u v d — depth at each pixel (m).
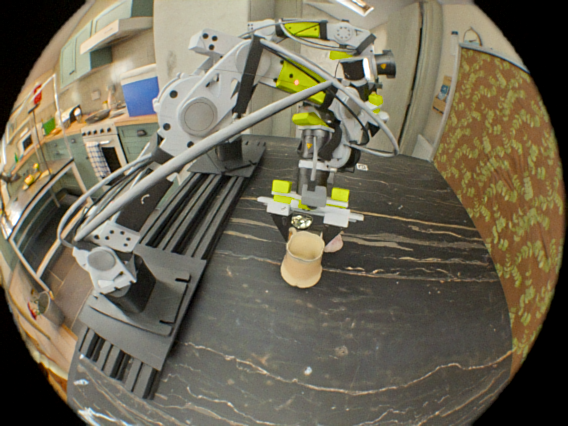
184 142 0.215
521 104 0.251
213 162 0.698
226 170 0.649
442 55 0.976
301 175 0.370
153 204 0.230
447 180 0.772
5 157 0.724
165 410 0.214
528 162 0.284
